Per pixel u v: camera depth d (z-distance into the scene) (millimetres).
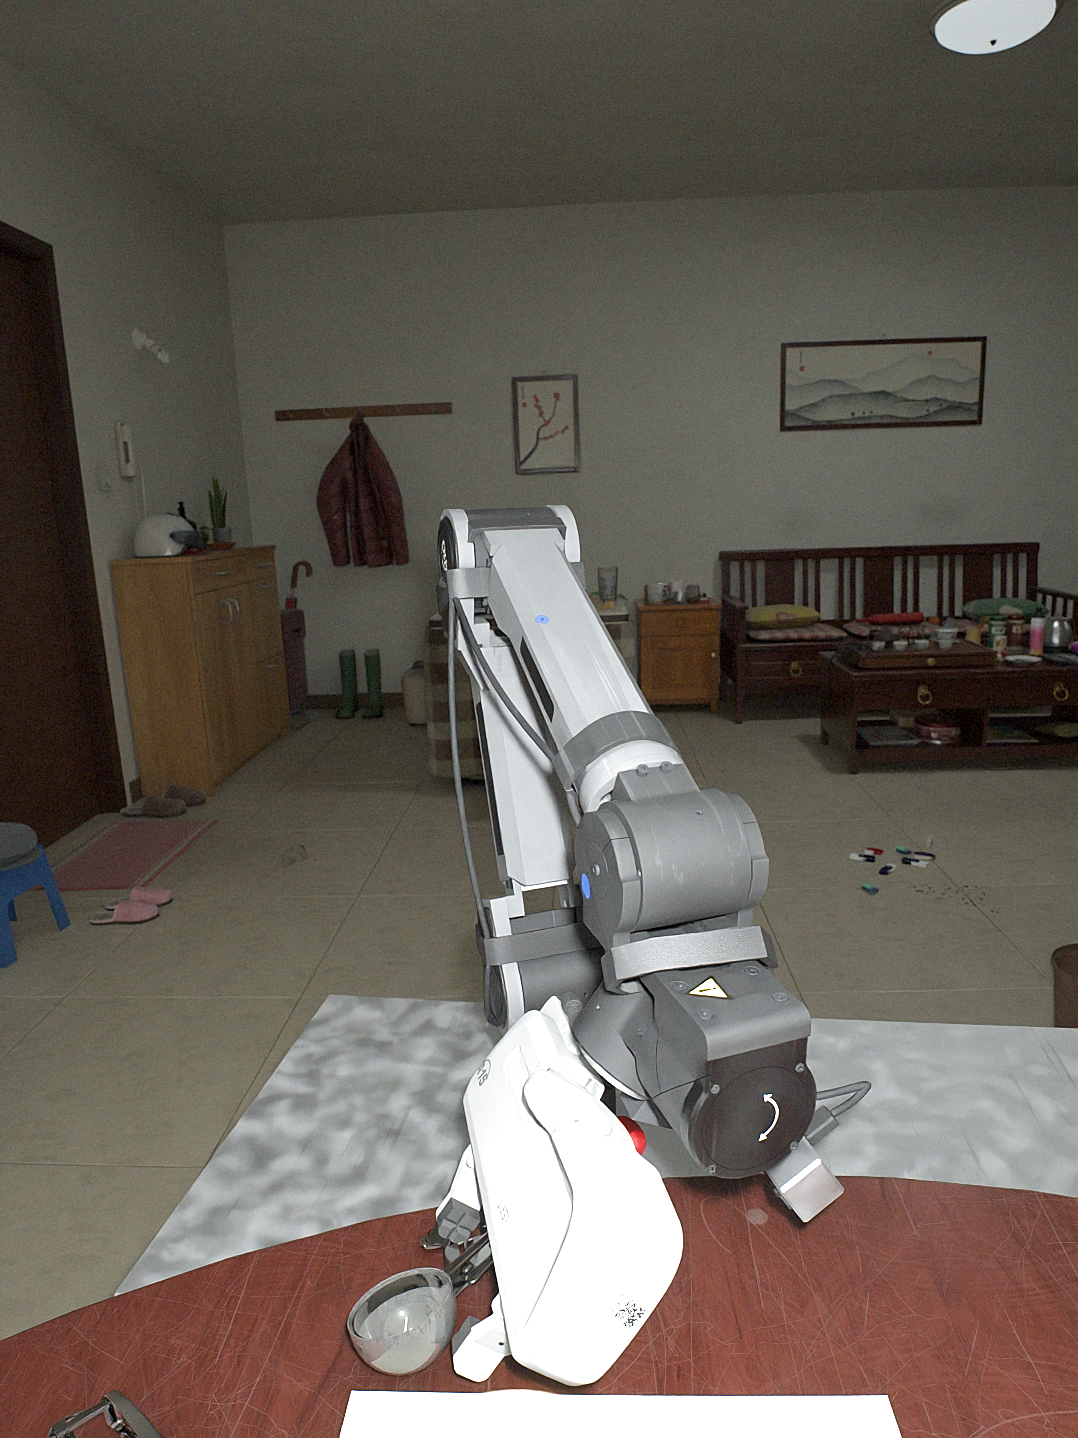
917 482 5096
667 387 5043
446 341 5041
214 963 2440
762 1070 363
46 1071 1974
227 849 3275
